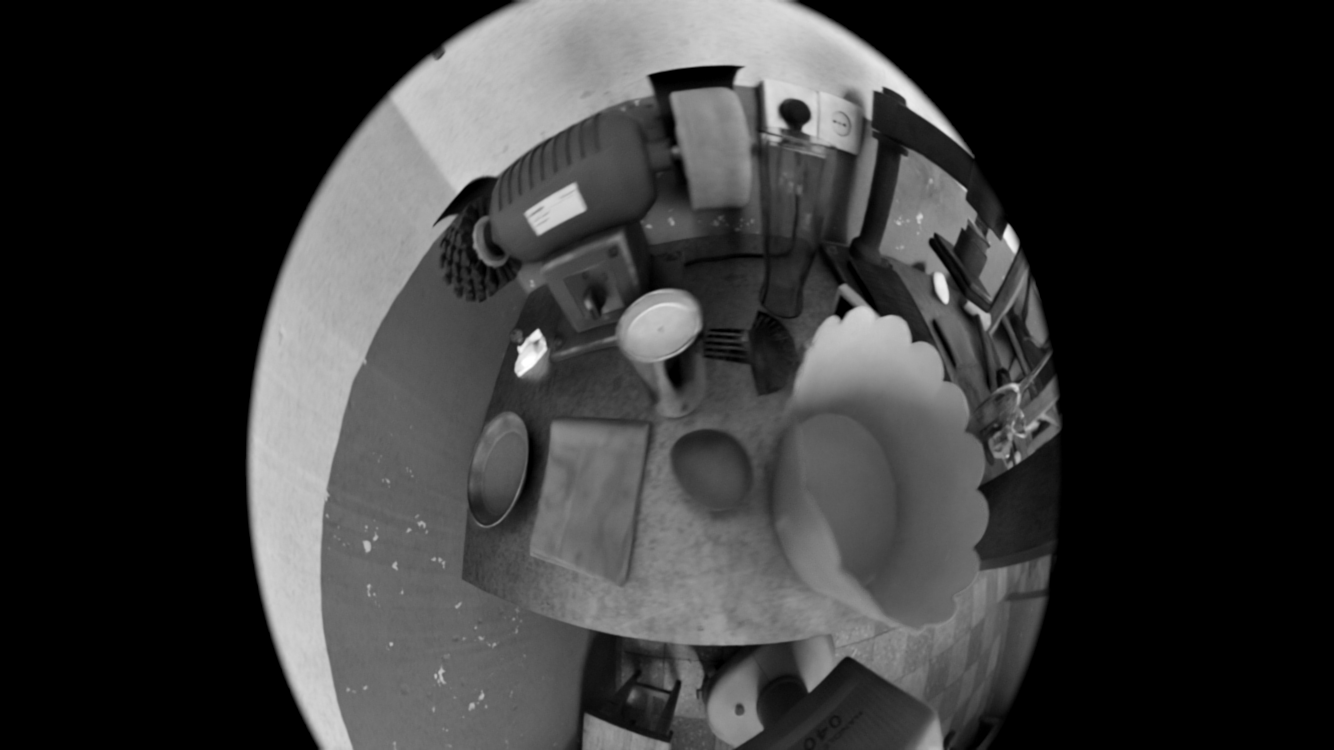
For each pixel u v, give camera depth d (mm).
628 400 287
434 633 221
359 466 137
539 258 224
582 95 127
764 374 251
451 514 296
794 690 459
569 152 120
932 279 183
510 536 282
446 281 193
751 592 198
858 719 161
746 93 115
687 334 198
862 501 183
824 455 208
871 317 114
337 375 90
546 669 472
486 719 260
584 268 229
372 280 109
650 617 215
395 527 190
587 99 135
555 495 271
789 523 150
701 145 112
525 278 431
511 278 264
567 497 267
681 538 229
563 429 282
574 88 113
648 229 360
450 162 138
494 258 223
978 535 51
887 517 170
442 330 261
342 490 108
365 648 95
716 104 82
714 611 202
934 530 105
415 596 204
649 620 215
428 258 196
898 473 168
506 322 410
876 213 151
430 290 220
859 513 182
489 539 292
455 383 303
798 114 99
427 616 217
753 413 243
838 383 178
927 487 124
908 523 145
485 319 353
